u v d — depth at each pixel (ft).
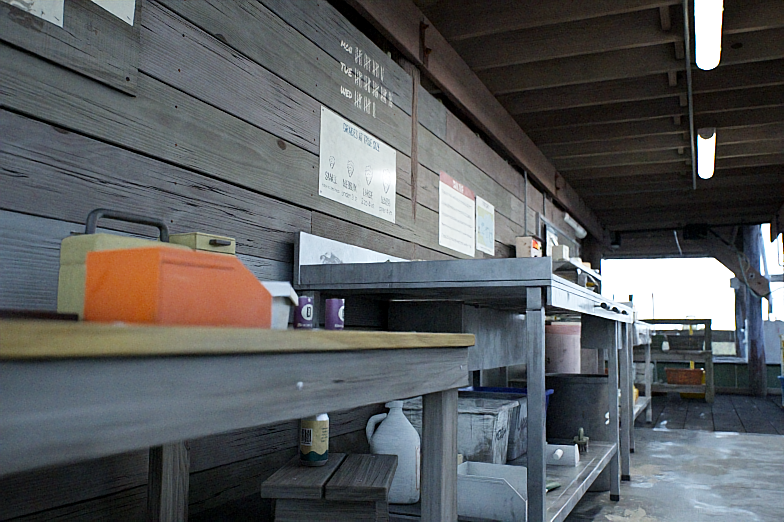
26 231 4.231
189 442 4.989
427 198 10.551
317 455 5.355
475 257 12.706
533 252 14.697
